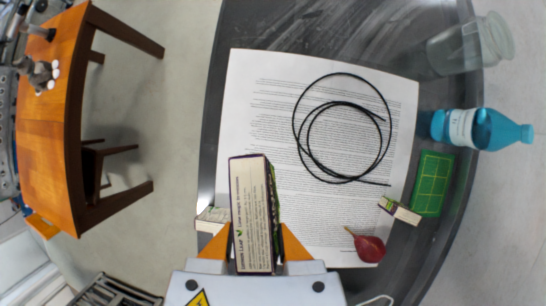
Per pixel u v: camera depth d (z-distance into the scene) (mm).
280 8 380
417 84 389
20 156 599
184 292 75
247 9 383
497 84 280
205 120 423
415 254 453
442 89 386
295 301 76
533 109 170
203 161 436
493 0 201
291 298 77
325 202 437
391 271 463
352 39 384
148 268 1517
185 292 75
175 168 1358
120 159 1371
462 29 230
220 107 417
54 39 501
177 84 1274
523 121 205
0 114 653
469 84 363
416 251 451
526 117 195
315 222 445
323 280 85
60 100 541
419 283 444
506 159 260
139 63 1258
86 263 1598
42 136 569
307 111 411
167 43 1232
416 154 414
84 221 698
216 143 429
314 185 432
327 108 404
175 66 1256
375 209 436
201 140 429
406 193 428
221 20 389
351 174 426
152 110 1306
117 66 1265
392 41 378
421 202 427
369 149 416
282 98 409
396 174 422
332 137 416
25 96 546
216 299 74
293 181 433
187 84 1272
